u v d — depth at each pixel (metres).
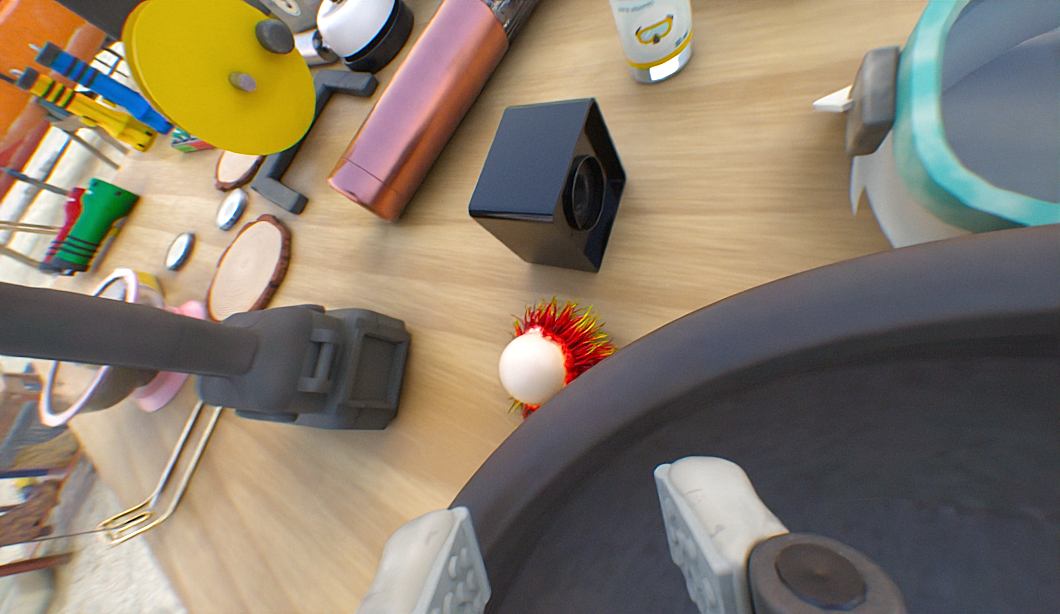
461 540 0.059
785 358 0.062
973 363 0.069
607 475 0.092
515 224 0.151
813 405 0.084
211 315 0.339
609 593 0.102
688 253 0.167
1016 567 0.083
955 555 0.087
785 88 0.171
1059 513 0.077
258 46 0.292
